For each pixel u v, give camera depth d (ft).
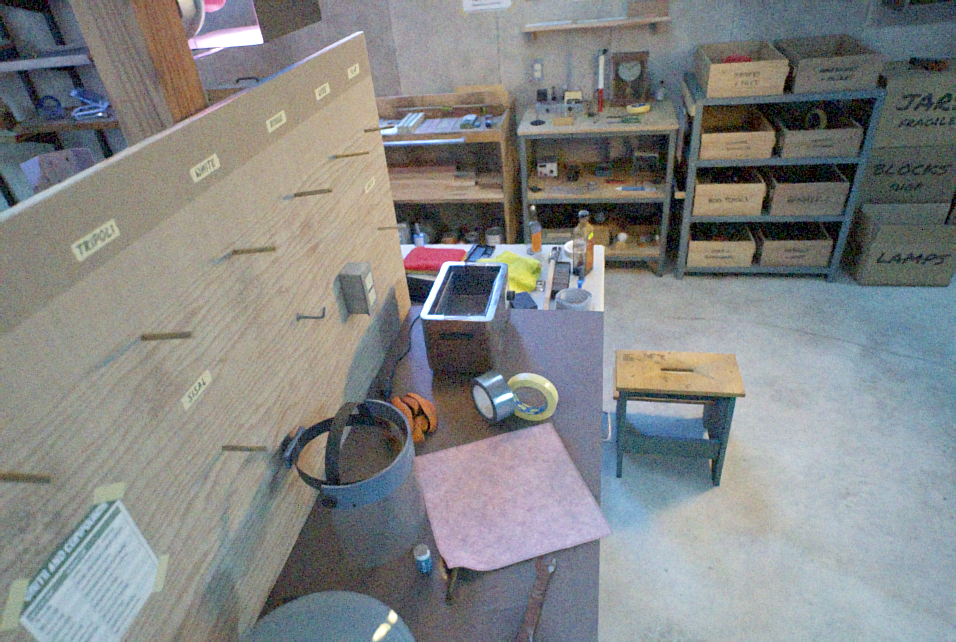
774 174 11.114
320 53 3.871
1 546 1.860
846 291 10.074
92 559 2.198
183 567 2.702
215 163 2.841
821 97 8.806
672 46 10.463
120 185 2.282
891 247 9.676
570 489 3.826
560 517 3.658
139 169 2.374
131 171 2.333
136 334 2.386
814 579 5.982
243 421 3.139
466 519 3.723
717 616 5.780
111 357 2.265
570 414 4.410
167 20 2.593
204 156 2.763
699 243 10.507
